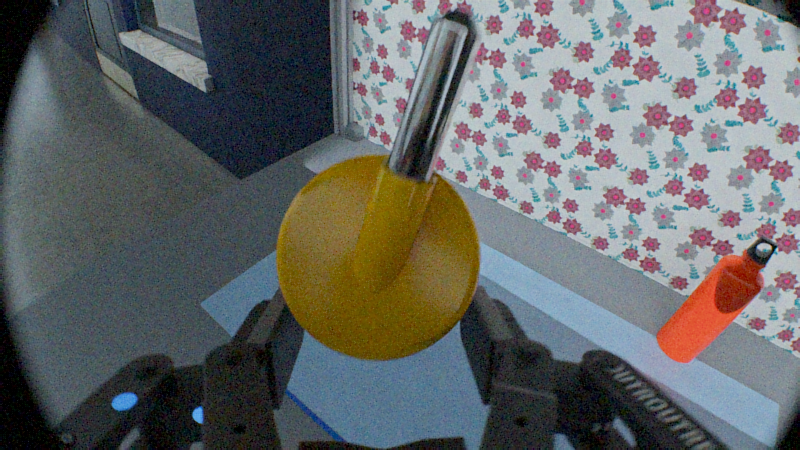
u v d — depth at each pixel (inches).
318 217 4.08
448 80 3.15
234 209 30.48
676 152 23.78
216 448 2.13
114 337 20.80
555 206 31.52
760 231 22.64
